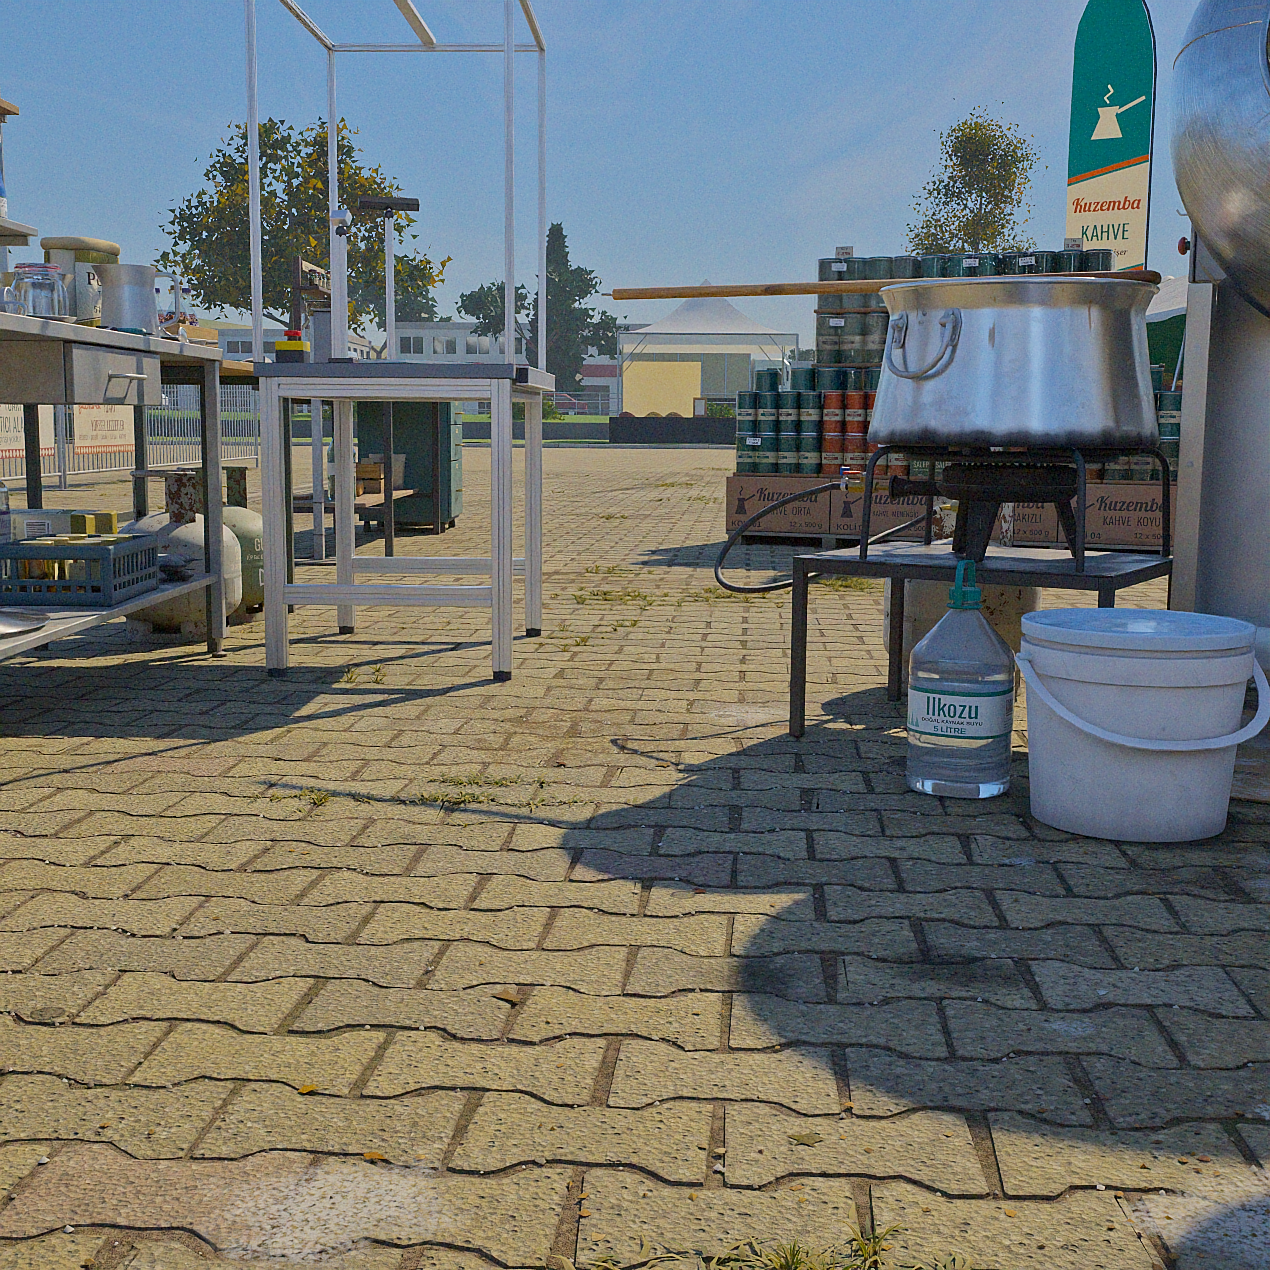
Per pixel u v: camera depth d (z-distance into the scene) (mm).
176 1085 1473
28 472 4125
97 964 1789
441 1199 1254
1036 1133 1378
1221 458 3029
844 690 3660
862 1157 1331
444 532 8703
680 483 15950
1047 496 2963
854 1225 1219
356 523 9422
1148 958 1834
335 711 3350
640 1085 1473
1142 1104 1440
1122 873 2180
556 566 6748
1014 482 2955
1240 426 3033
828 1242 1192
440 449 8618
